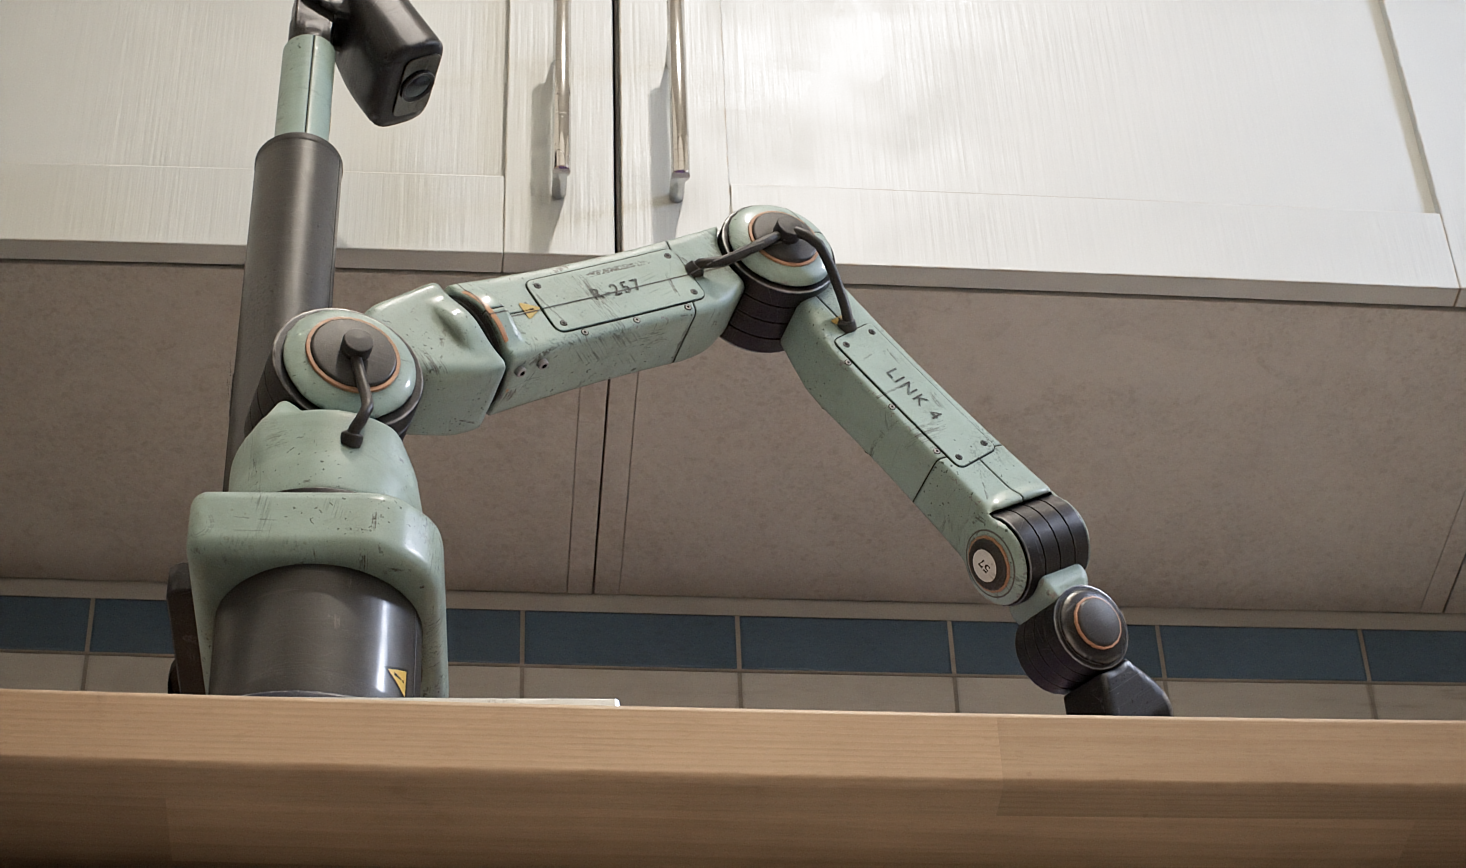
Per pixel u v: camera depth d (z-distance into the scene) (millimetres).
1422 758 1298
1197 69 2147
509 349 1628
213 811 1267
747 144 2057
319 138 1835
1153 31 2170
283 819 1272
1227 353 2051
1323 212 2051
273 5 2111
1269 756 1293
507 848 1293
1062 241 2011
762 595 2220
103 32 2080
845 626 2203
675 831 1288
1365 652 2226
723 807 1276
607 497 2135
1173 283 2003
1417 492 2163
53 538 2146
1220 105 2125
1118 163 2076
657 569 2194
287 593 1448
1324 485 2154
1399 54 2166
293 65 1888
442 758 1257
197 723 1258
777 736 1279
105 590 2179
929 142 2074
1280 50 2169
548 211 1989
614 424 2081
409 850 1292
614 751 1267
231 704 1266
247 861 1294
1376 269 2020
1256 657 2215
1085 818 1292
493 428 2079
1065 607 1663
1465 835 1315
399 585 1473
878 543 2182
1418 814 1301
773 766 1269
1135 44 2159
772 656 2180
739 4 2150
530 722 1273
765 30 2135
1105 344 2041
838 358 1719
